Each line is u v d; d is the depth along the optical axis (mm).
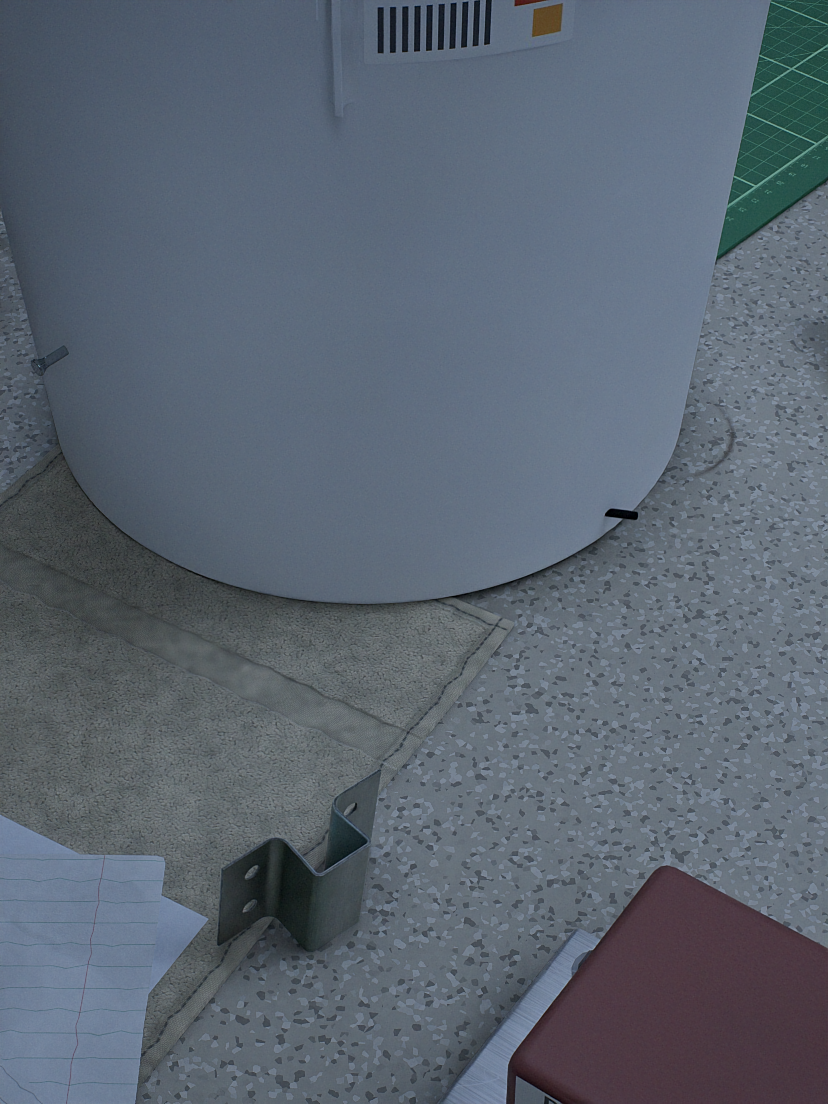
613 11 581
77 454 765
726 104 659
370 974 627
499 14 564
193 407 683
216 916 641
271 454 687
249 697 710
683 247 687
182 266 637
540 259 637
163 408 691
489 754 692
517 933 638
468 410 674
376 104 579
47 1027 609
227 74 577
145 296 655
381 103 579
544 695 712
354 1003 619
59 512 781
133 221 633
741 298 882
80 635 732
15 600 746
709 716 704
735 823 670
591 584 753
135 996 617
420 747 695
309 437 677
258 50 568
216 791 679
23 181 666
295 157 594
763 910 644
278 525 712
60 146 631
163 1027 611
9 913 641
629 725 701
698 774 685
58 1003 616
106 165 622
